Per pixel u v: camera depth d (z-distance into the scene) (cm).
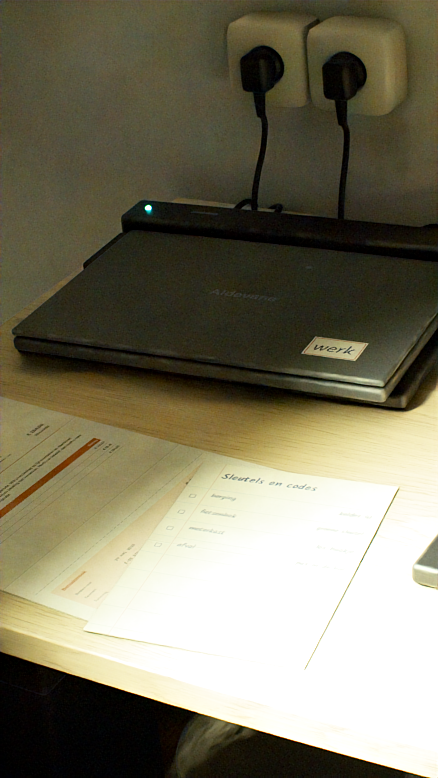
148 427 121.2
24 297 183.9
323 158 154.8
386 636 95.6
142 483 113.8
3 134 174.0
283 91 148.3
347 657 94.1
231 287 133.8
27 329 130.2
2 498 113.6
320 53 144.4
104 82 163.8
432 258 135.5
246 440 118.2
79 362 131.9
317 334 124.6
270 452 116.3
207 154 161.6
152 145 164.5
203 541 106.3
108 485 114.0
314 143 154.5
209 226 144.1
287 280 134.0
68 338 128.2
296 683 92.4
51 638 98.4
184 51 157.1
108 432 120.8
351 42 142.2
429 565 98.9
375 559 103.0
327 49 143.8
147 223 146.9
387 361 119.5
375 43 141.1
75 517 110.6
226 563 103.8
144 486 113.4
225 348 123.9
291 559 103.6
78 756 169.3
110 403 125.1
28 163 174.1
